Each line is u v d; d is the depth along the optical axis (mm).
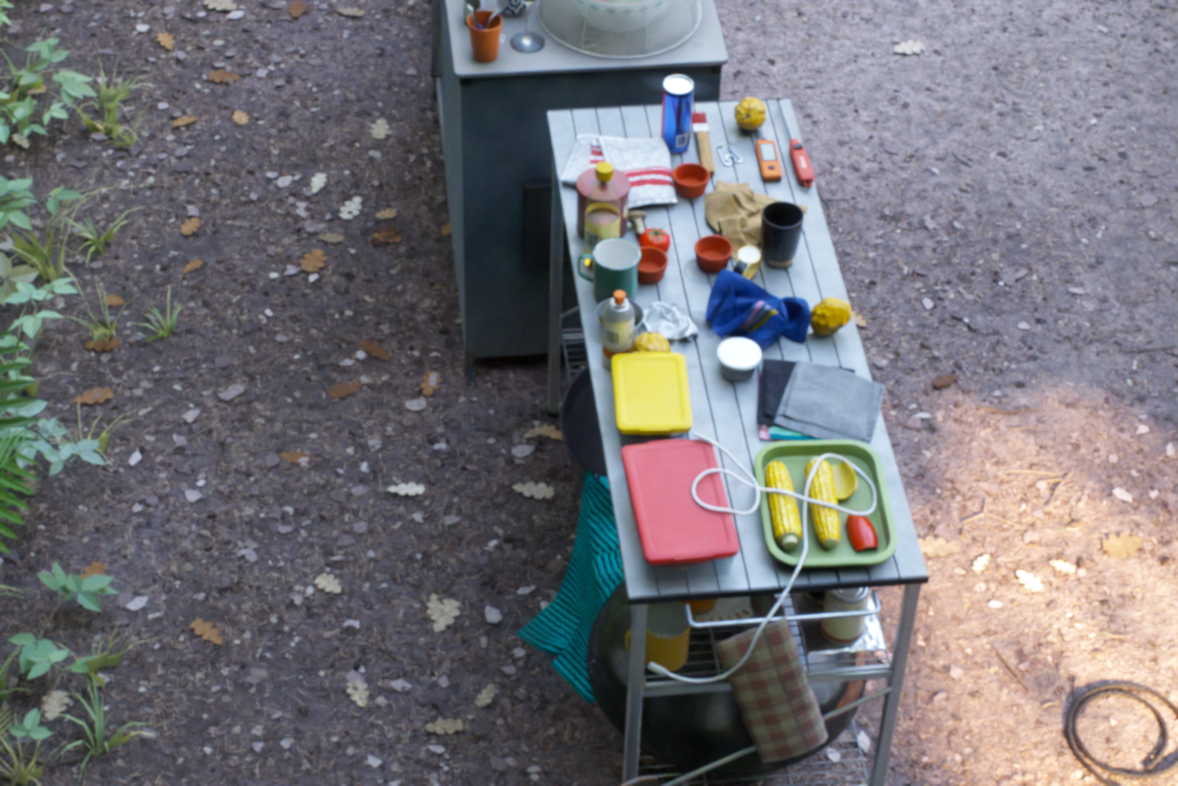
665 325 4067
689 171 4362
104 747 4392
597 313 4063
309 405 5064
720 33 4677
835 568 3691
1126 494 4919
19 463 4629
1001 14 6159
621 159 4363
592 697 4505
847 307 4036
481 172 4754
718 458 3857
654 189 4311
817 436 3886
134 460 4934
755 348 3988
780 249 4156
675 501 3699
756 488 3749
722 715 4069
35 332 4895
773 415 3908
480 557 4758
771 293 4152
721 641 3641
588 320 4092
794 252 4178
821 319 4038
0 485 4659
